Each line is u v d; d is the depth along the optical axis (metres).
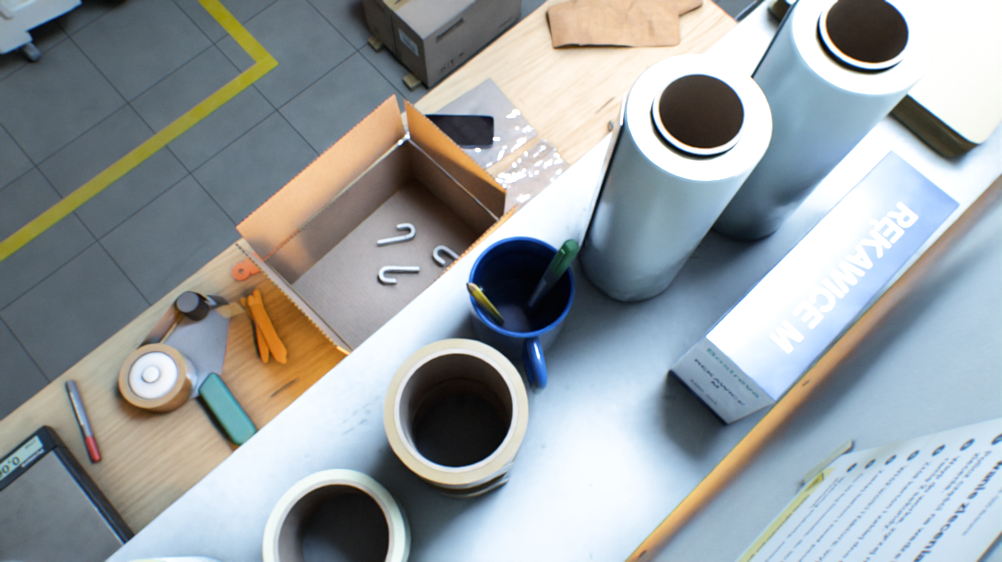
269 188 2.348
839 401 0.549
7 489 1.138
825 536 0.340
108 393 1.240
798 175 0.577
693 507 0.663
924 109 0.722
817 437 0.512
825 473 0.421
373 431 0.646
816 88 0.487
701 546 0.520
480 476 0.495
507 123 1.411
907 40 0.483
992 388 0.333
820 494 0.397
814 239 0.578
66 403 1.234
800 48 0.485
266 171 2.366
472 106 1.421
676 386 0.662
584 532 0.622
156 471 1.202
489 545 0.618
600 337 0.675
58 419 1.226
